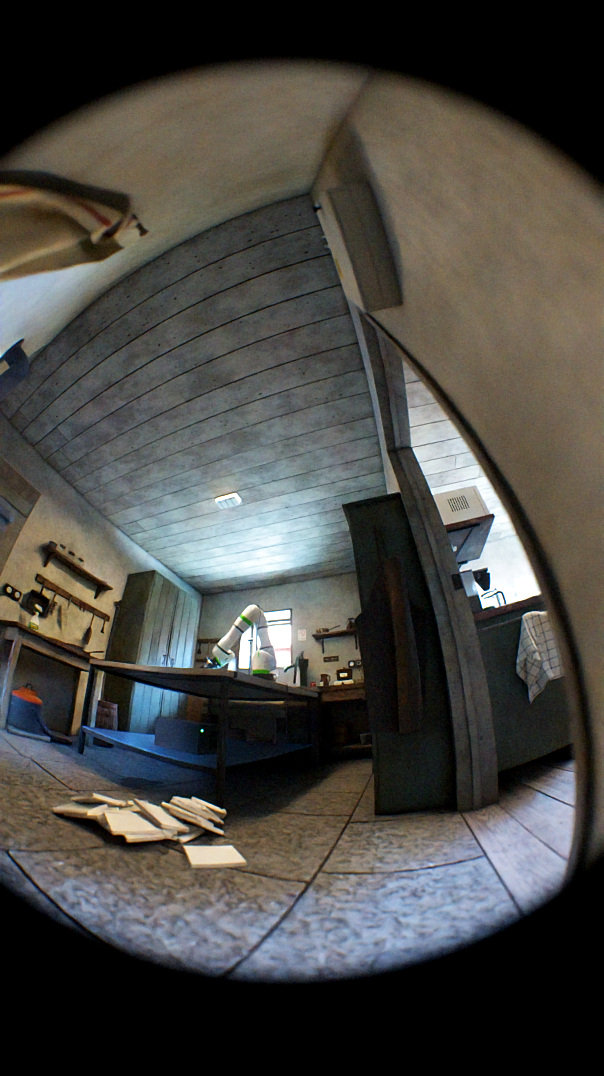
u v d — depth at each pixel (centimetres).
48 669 187.6
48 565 221.1
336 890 29.7
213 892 27.5
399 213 31.8
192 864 38.5
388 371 139.6
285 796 119.7
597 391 13.5
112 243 42.2
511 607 113.5
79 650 188.5
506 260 16.8
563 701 76.2
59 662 195.6
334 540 342.7
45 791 53.2
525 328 20.2
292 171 50.9
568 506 22.3
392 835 57.6
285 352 172.7
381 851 47.5
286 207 97.5
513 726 82.4
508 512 36.6
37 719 130.8
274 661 213.8
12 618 169.3
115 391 187.0
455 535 158.5
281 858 48.7
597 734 12.9
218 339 163.8
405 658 111.5
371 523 173.2
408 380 184.4
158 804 83.5
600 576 17.3
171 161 23.4
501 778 79.5
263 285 136.7
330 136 26.9
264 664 199.4
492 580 318.7
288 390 195.6
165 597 318.0
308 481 267.2
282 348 170.5
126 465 247.4
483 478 257.1
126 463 245.5
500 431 35.2
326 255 121.2
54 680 189.1
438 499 168.6
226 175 40.9
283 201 94.5
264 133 22.1
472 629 106.3
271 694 234.6
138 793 91.3
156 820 52.4
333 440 230.4
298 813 91.6
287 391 196.2
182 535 335.9
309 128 22.2
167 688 238.7
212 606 452.1
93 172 15.1
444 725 95.7
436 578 126.8
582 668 19.0
